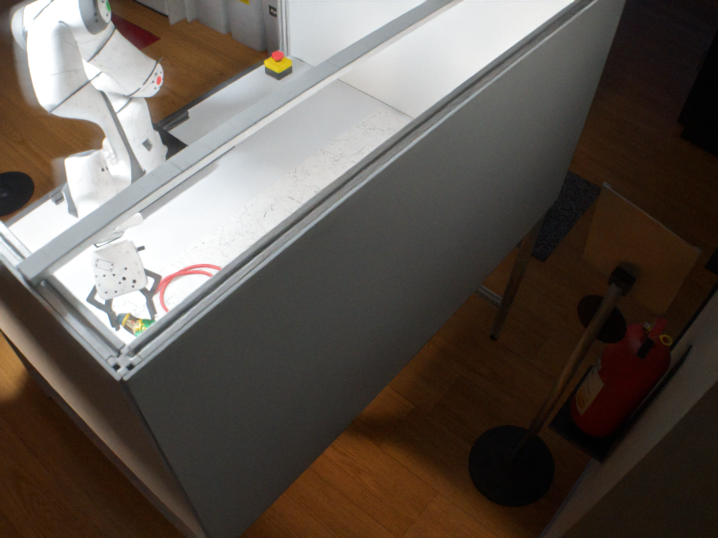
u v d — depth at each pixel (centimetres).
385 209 96.9
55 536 196.4
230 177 191.7
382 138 204.3
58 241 77.6
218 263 171.6
